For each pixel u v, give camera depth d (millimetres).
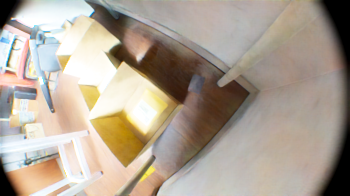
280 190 81
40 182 379
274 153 141
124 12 673
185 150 490
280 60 194
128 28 674
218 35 315
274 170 116
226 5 193
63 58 539
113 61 510
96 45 510
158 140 528
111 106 488
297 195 55
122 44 666
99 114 442
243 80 407
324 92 91
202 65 516
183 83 530
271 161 135
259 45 144
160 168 508
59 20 616
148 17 545
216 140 412
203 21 304
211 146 408
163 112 534
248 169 172
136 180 315
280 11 110
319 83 109
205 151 418
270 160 139
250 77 366
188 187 302
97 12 848
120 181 557
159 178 502
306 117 114
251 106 367
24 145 226
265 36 123
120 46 662
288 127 146
